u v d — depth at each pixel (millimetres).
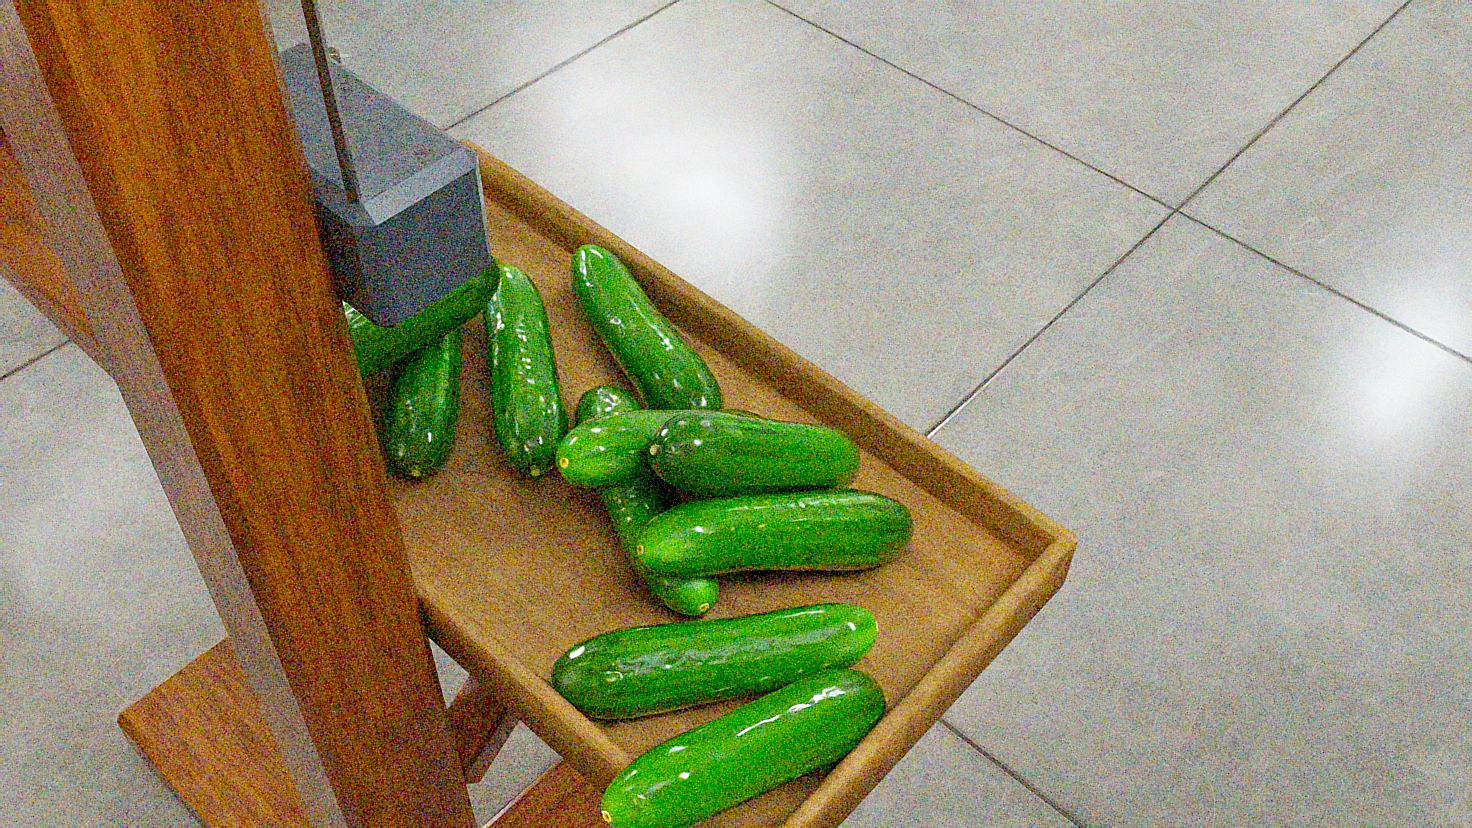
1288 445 1162
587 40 1533
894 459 648
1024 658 1019
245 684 939
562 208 733
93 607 1030
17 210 531
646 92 1471
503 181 756
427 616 579
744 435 566
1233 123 1458
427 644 585
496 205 774
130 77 343
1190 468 1143
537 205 745
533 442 621
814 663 554
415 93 1461
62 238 401
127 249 372
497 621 594
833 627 555
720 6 1583
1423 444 1166
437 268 438
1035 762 964
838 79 1494
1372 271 1309
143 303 386
